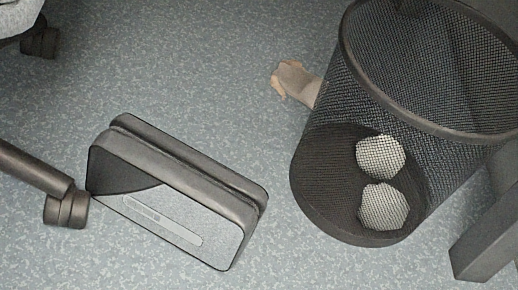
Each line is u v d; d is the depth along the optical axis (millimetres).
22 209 813
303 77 1082
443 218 984
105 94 970
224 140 972
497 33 837
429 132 683
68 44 1016
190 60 1064
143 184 771
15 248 778
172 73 1034
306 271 862
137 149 761
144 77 1013
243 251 856
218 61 1080
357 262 892
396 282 887
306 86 1095
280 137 1005
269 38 1152
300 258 872
